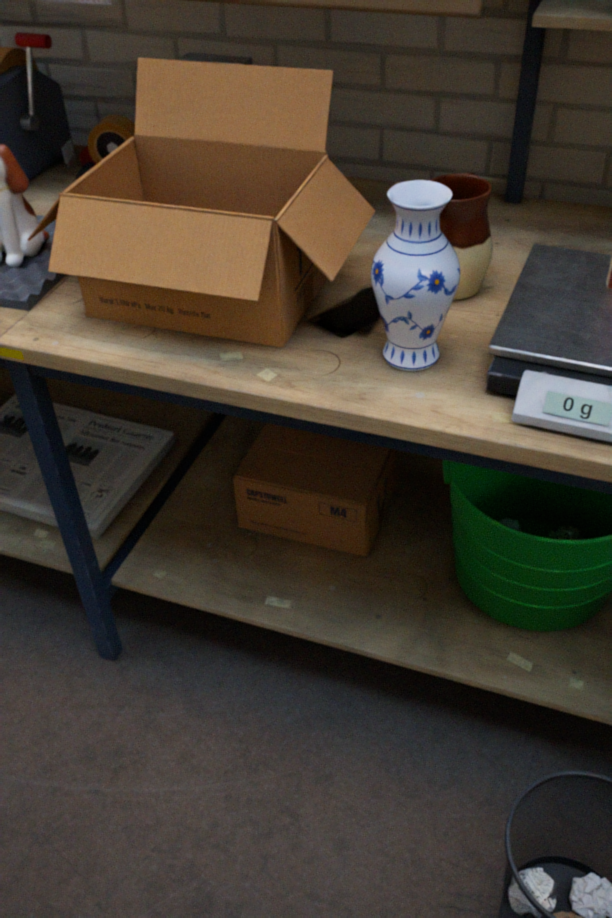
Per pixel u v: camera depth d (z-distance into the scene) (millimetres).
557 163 1674
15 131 1760
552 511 1918
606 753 1746
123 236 1248
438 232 1149
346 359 1295
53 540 1951
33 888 1581
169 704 1867
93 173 1353
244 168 1422
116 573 1869
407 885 1562
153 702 1872
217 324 1336
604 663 1652
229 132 1397
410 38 1623
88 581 1776
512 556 1566
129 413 2301
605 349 1194
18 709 1870
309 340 1338
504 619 1718
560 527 1838
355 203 1360
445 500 2007
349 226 1319
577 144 1641
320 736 1796
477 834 1629
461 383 1239
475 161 1728
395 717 1824
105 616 1868
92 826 1666
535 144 1668
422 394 1222
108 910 1547
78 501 1666
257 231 1195
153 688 1899
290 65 1737
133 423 2217
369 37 1648
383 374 1262
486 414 1183
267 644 1979
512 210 1659
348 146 1802
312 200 1279
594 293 1308
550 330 1235
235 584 1834
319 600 1793
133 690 1897
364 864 1593
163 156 1456
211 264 1212
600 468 1108
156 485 2080
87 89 1933
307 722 1822
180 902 1553
